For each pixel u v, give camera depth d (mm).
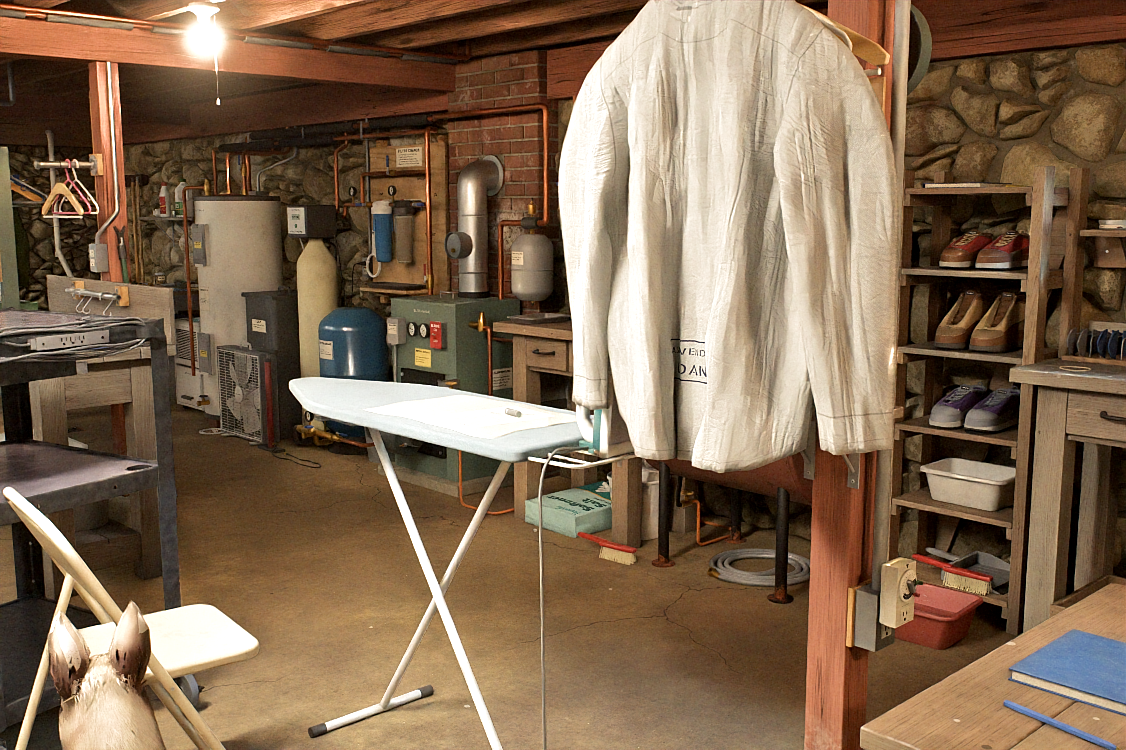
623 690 3154
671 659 3369
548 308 5495
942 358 3965
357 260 6707
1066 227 3555
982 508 3672
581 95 1993
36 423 3827
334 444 6200
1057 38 3593
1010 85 3728
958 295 3957
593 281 1971
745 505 4761
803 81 1619
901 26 2010
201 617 2531
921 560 3789
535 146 5345
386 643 3499
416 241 6148
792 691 3145
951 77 3943
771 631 3590
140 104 7774
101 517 4148
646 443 1882
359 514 4973
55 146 9182
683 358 1883
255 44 4967
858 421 1652
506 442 2234
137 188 8468
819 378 1669
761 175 1720
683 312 1875
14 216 5261
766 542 4542
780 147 1646
